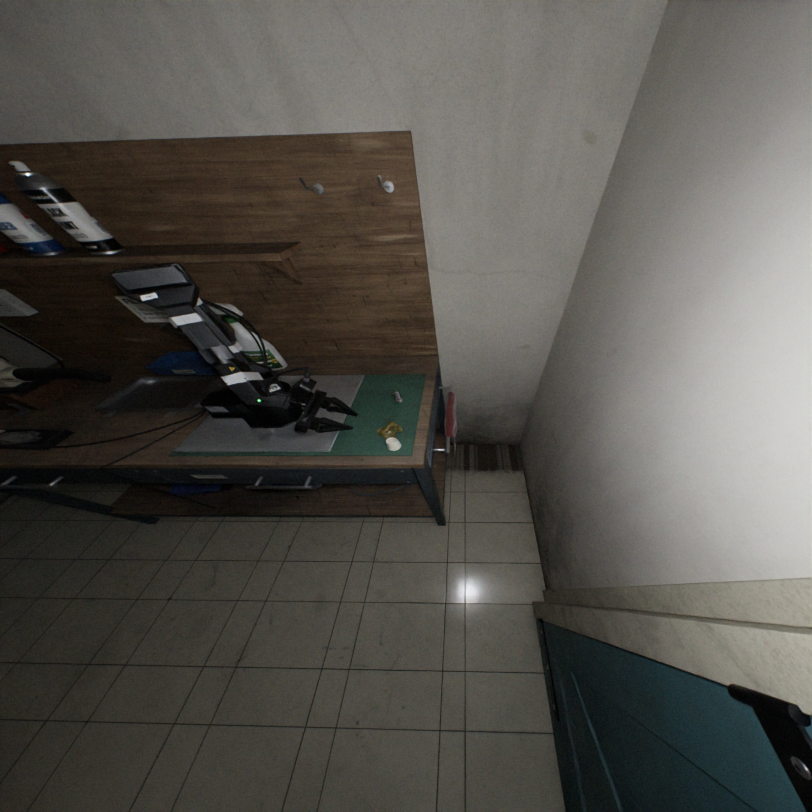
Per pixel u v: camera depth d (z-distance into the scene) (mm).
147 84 508
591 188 632
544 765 808
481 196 647
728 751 275
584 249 742
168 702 921
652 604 457
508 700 906
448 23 451
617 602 564
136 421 814
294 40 466
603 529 650
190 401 848
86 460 709
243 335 871
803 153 261
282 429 759
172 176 609
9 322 948
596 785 563
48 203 573
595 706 584
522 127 550
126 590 1168
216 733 868
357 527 1348
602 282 646
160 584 1182
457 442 1700
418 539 1298
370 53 477
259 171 600
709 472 364
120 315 919
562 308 897
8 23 455
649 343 482
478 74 495
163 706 914
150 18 450
